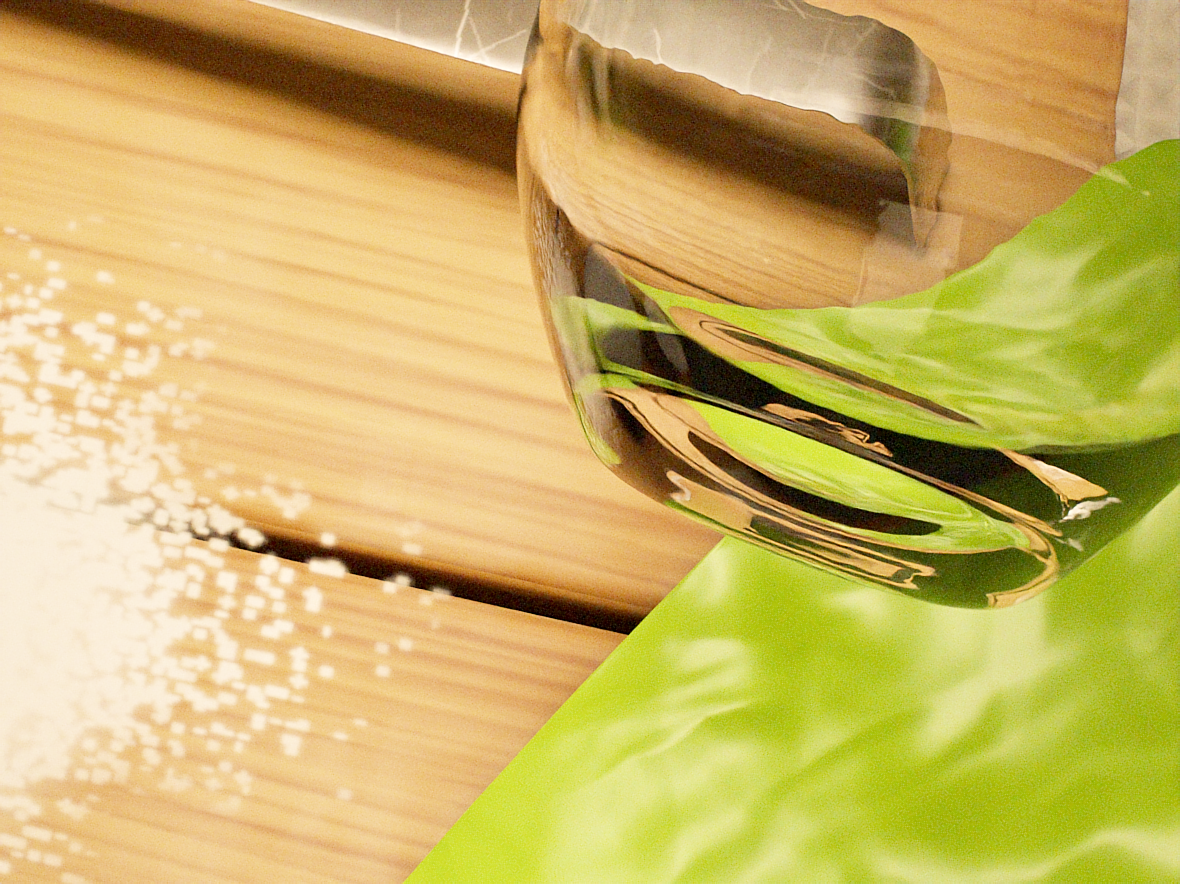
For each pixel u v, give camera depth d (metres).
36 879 0.405
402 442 0.426
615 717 0.406
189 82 0.445
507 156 0.441
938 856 0.402
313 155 0.441
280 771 0.410
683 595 0.413
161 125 0.442
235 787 0.409
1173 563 0.415
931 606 0.414
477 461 0.425
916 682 0.411
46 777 0.410
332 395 0.428
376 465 0.425
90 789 0.409
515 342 0.431
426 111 0.443
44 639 0.415
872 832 0.402
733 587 0.413
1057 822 0.401
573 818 0.400
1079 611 0.412
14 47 0.447
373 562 0.424
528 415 0.427
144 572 0.418
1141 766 0.401
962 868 0.401
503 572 0.421
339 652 0.416
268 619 0.417
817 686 0.408
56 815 0.408
